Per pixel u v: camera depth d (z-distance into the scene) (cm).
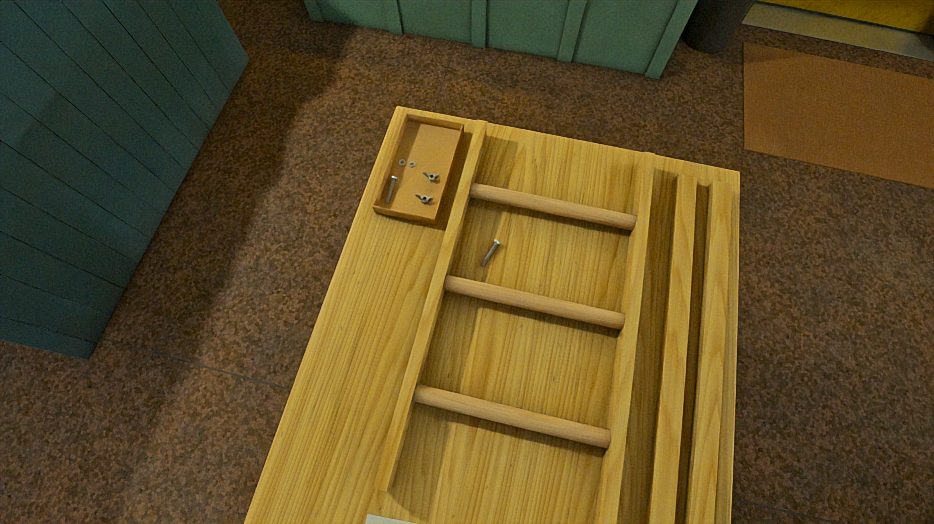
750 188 169.5
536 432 63.3
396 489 60.7
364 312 70.0
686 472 61.2
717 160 174.2
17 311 120.9
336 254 160.7
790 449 135.4
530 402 64.8
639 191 73.9
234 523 129.3
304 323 151.4
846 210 165.8
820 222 164.0
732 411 64.0
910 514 128.0
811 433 137.0
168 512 130.3
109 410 141.1
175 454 136.3
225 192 170.6
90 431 138.7
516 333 68.6
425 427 63.7
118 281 152.8
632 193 77.4
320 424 63.9
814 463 133.8
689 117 182.0
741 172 172.2
